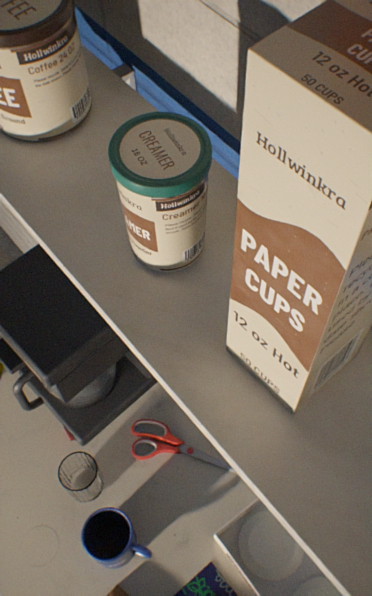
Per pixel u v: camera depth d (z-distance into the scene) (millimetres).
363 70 308
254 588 974
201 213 616
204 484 1097
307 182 347
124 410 1159
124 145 571
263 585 1008
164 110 875
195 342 631
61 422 1131
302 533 535
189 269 677
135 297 659
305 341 472
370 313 519
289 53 315
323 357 503
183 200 571
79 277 673
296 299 442
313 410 592
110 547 1039
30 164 759
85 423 1122
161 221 591
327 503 547
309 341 466
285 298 454
